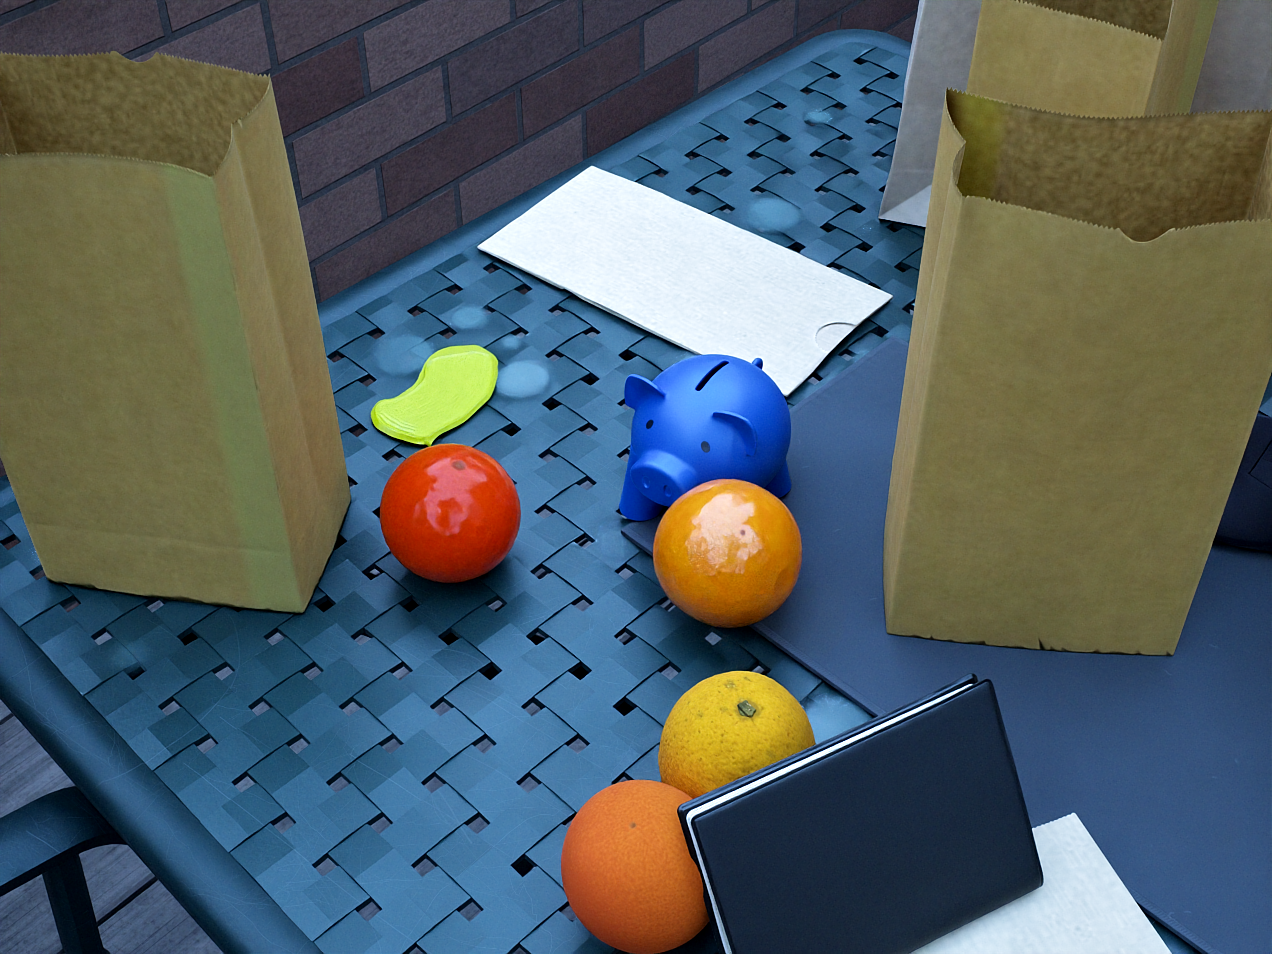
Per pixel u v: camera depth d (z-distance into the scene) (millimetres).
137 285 734
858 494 926
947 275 682
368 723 816
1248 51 918
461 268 1098
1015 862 717
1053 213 746
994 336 694
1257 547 887
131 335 755
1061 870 740
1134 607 810
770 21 2310
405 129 1843
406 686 832
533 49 1946
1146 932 715
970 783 705
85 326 754
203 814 776
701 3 2162
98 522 842
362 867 752
